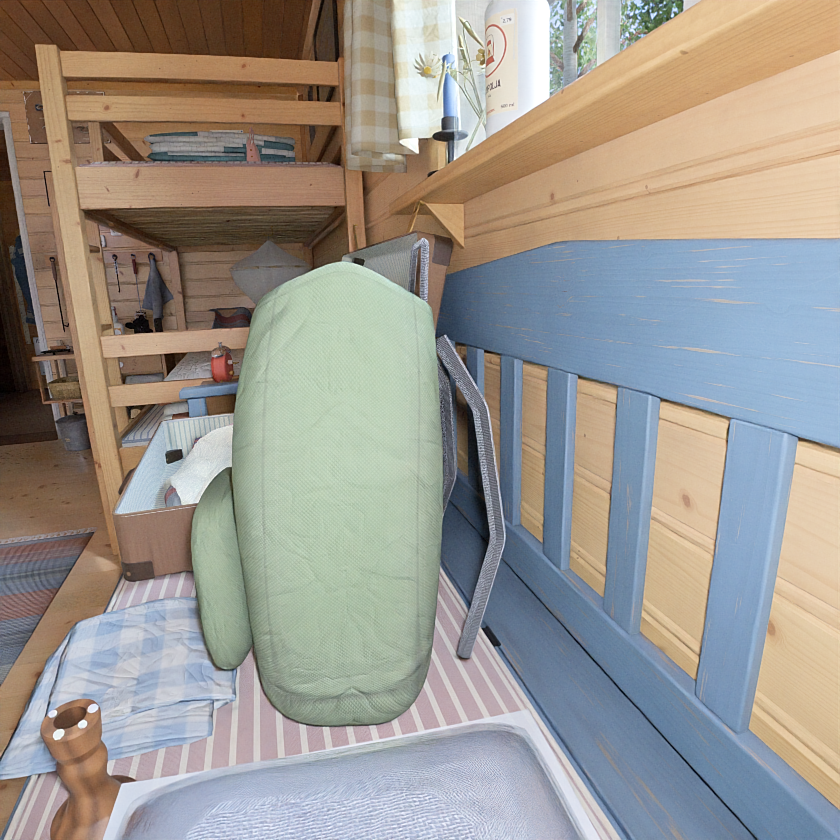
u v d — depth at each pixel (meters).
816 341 0.321
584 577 0.682
